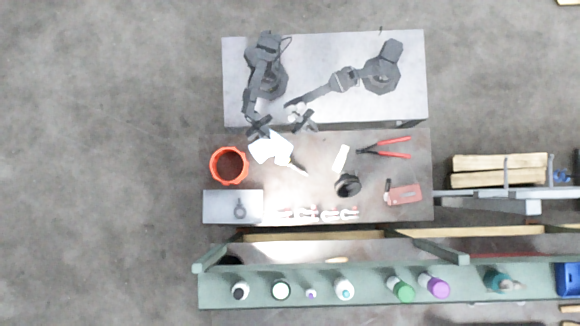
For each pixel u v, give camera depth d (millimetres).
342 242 2298
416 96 2507
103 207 3207
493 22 3264
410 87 2509
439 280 1628
